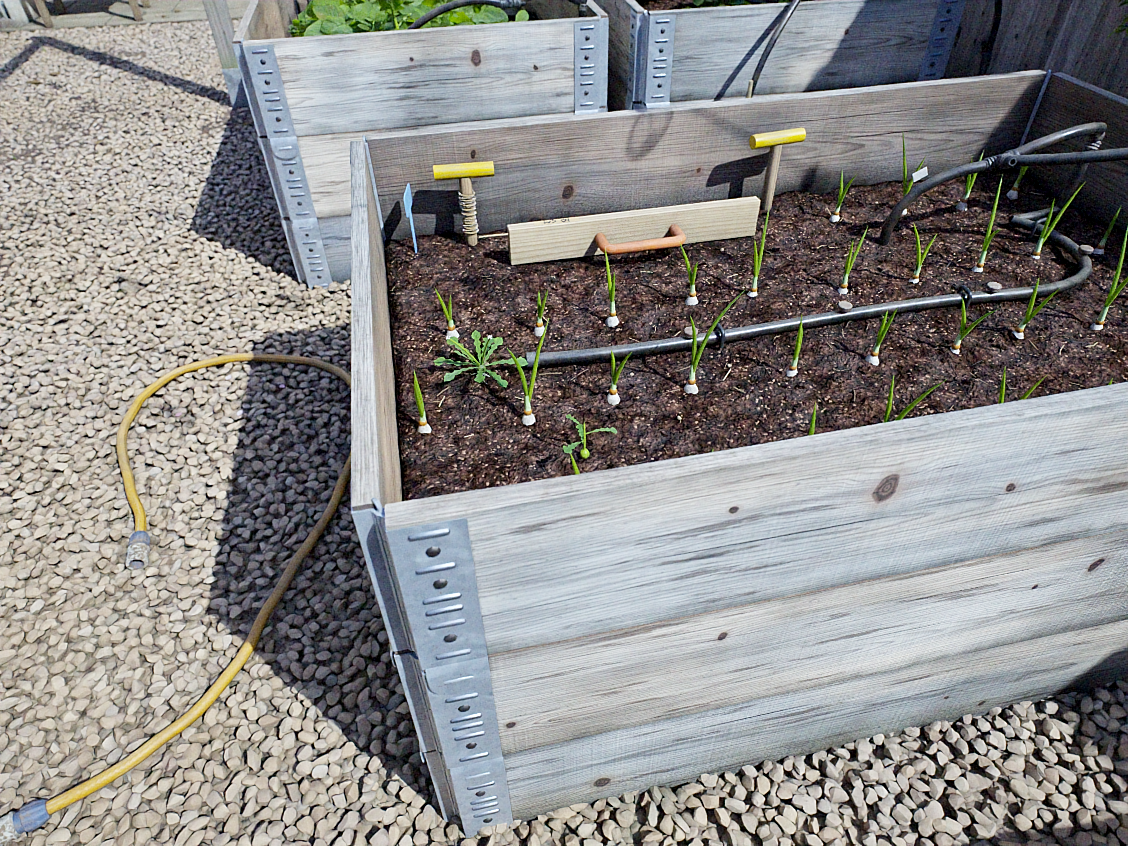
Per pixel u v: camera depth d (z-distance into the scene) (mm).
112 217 2208
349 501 1347
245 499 1356
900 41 1792
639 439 852
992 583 785
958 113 1300
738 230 1193
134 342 1711
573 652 699
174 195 2325
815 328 1011
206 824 923
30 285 1918
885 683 891
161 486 1377
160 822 939
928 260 1138
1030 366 937
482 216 1232
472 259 1178
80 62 3414
